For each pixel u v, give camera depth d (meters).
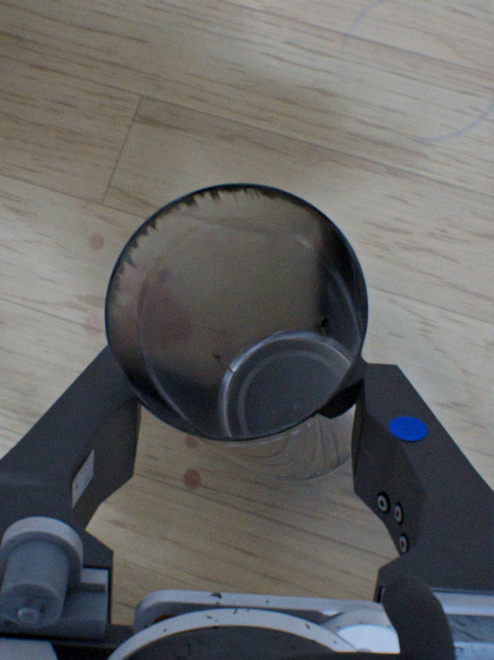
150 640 0.253
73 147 0.493
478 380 0.460
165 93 0.493
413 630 0.171
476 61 0.482
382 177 0.478
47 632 0.275
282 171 0.482
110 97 0.495
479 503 0.305
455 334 0.464
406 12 0.489
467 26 0.485
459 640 0.275
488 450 0.455
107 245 0.484
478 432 0.457
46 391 0.476
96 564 0.282
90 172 0.490
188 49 0.495
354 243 0.474
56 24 0.503
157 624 0.255
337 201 0.478
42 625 0.268
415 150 0.478
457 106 0.480
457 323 0.465
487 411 0.458
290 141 0.484
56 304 0.482
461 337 0.463
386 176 0.477
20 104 0.499
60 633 0.275
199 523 0.461
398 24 0.488
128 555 0.462
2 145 0.496
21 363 0.479
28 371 0.478
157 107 0.492
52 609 0.265
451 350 0.463
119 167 0.489
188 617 0.253
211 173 0.485
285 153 0.483
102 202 0.488
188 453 0.466
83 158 0.492
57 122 0.495
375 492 0.336
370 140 0.481
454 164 0.476
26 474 0.303
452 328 0.464
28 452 0.309
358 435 0.340
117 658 0.257
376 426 0.328
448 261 0.469
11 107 0.499
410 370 0.463
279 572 0.455
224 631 0.249
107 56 0.498
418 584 0.185
